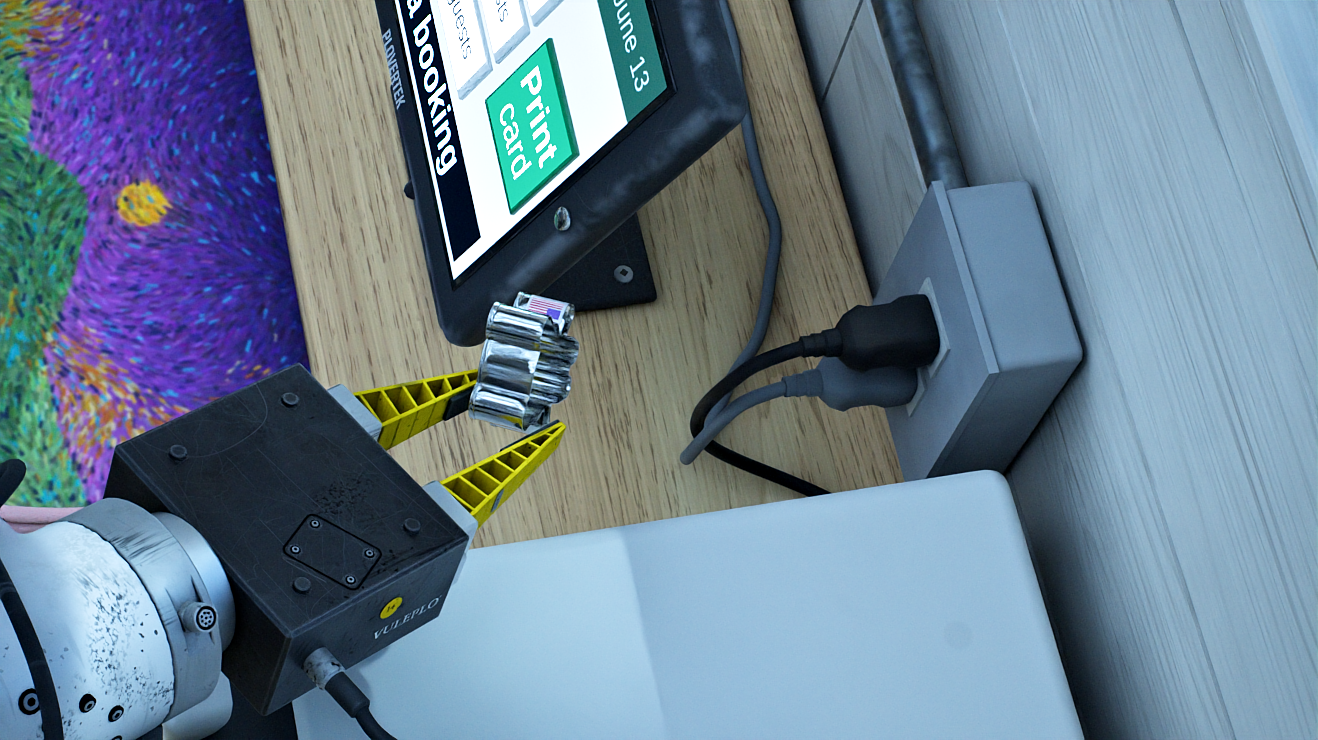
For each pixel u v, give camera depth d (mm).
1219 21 869
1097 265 1000
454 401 966
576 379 1215
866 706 987
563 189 1011
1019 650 1007
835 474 1215
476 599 980
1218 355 905
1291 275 843
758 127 1292
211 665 838
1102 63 969
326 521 879
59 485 1148
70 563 813
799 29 1343
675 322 1236
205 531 859
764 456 1213
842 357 1051
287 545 866
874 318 1048
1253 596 905
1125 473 1002
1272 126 779
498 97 1048
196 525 859
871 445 1225
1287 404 859
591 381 1216
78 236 1203
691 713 974
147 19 1260
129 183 1219
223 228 1217
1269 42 778
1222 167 882
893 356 1050
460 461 1187
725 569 1002
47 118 1227
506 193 1039
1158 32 917
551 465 1193
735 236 1263
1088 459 1037
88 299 1190
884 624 1003
